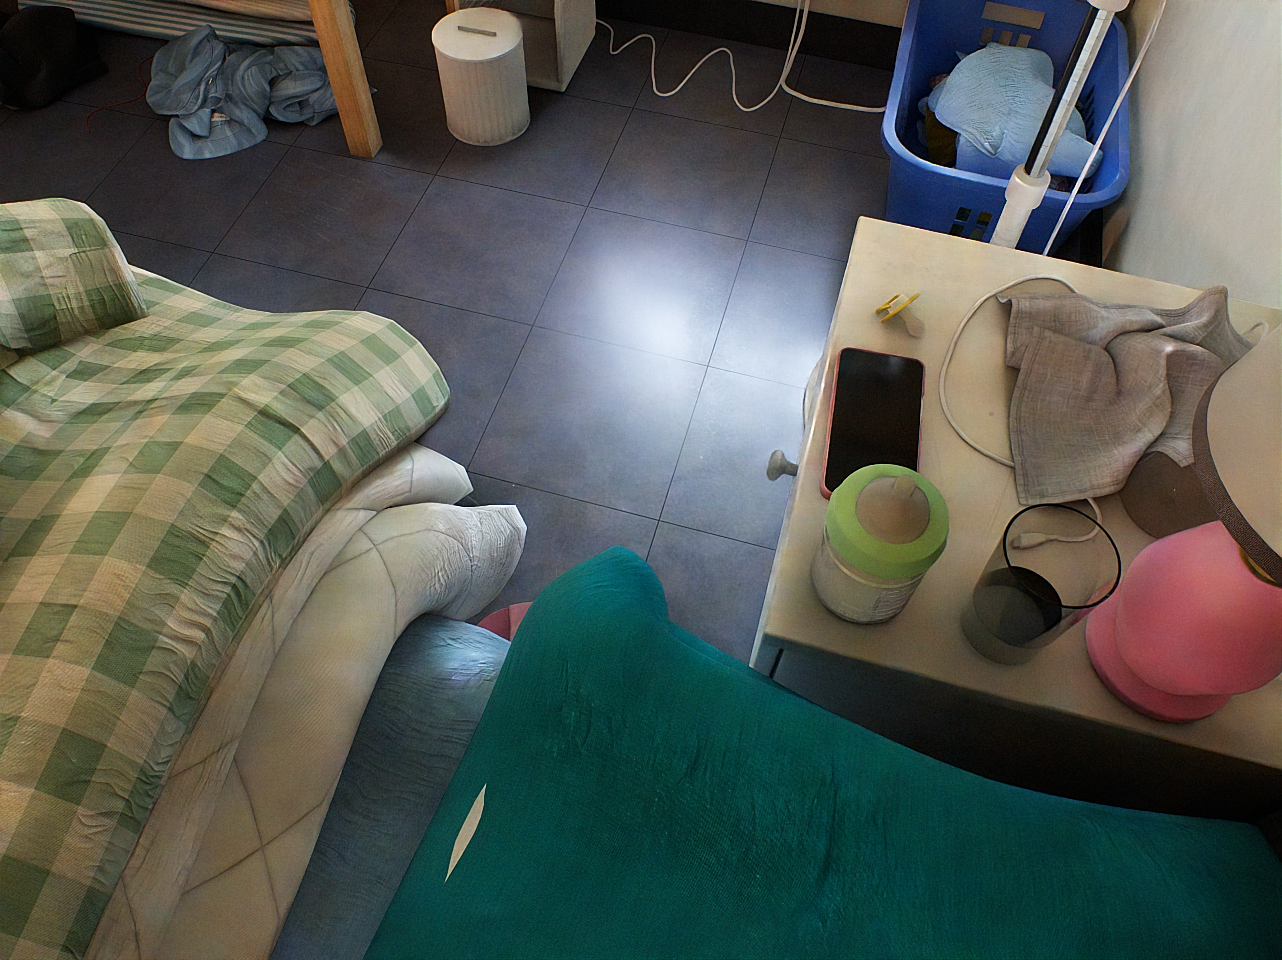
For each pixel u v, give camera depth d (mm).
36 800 434
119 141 1857
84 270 710
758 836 502
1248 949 486
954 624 691
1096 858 511
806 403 1525
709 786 517
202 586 526
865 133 1909
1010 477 760
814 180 1830
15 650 477
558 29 1833
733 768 522
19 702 457
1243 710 659
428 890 512
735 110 1939
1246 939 490
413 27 2073
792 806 511
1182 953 473
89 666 467
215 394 612
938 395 802
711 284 1678
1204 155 1233
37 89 1881
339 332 755
